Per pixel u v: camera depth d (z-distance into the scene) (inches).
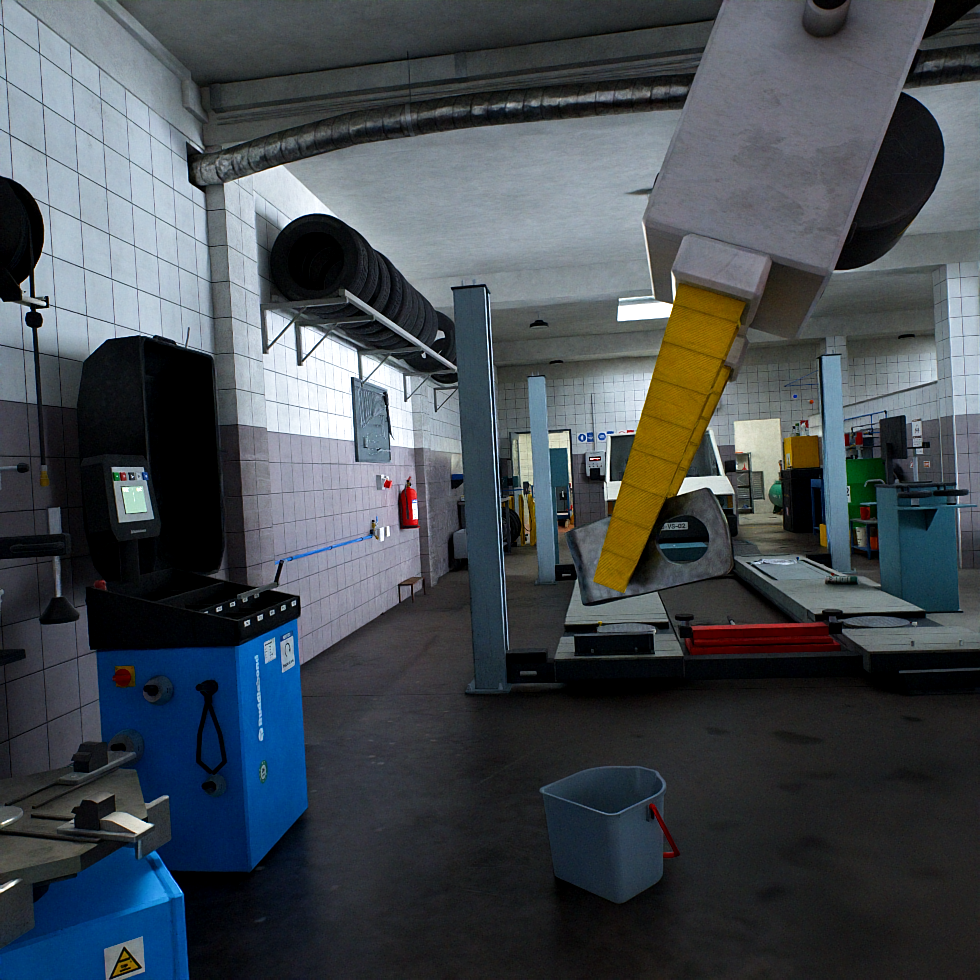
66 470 130.06
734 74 9.04
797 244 8.77
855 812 110.79
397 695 184.80
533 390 356.08
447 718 164.87
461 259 334.41
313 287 234.27
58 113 132.79
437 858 104.10
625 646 182.22
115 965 53.72
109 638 103.06
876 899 88.77
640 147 228.20
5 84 121.02
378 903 93.76
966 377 334.20
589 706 167.77
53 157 130.97
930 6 8.64
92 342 138.47
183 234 171.10
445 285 362.90
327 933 88.06
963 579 306.53
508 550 512.91
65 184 133.59
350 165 229.58
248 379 188.81
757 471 782.01
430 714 168.35
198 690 98.39
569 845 94.96
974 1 9.97
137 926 54.52
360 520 282.15
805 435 578.00
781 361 637.91
